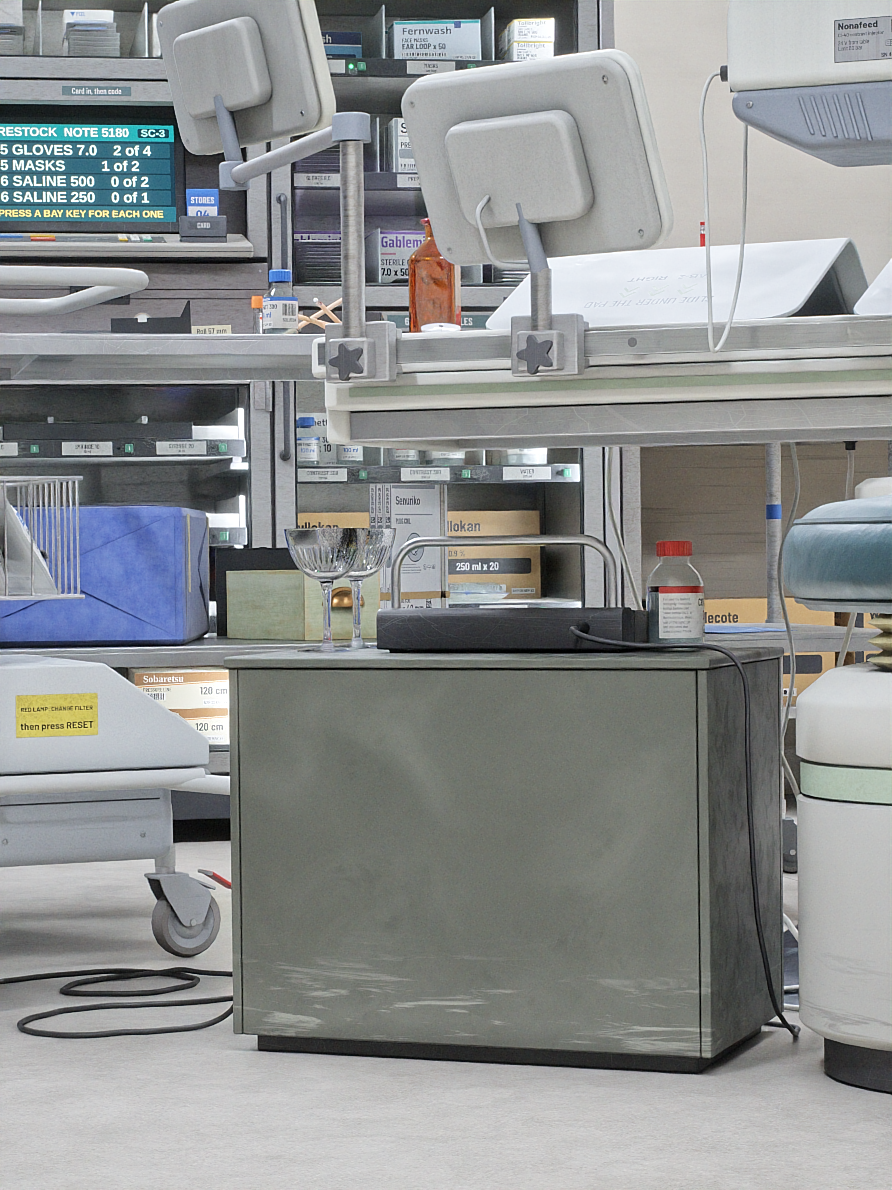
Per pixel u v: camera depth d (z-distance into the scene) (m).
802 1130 2.747
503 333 3.012
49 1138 2.755
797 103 2.731
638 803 3.044
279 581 4.278
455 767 3.115
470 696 3.107
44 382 5.463
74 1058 3.190
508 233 2.944
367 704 3.149
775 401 2.978
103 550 4.076
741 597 6.171
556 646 3.185
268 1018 3.199
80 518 4.078
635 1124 2.786
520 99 2.868
